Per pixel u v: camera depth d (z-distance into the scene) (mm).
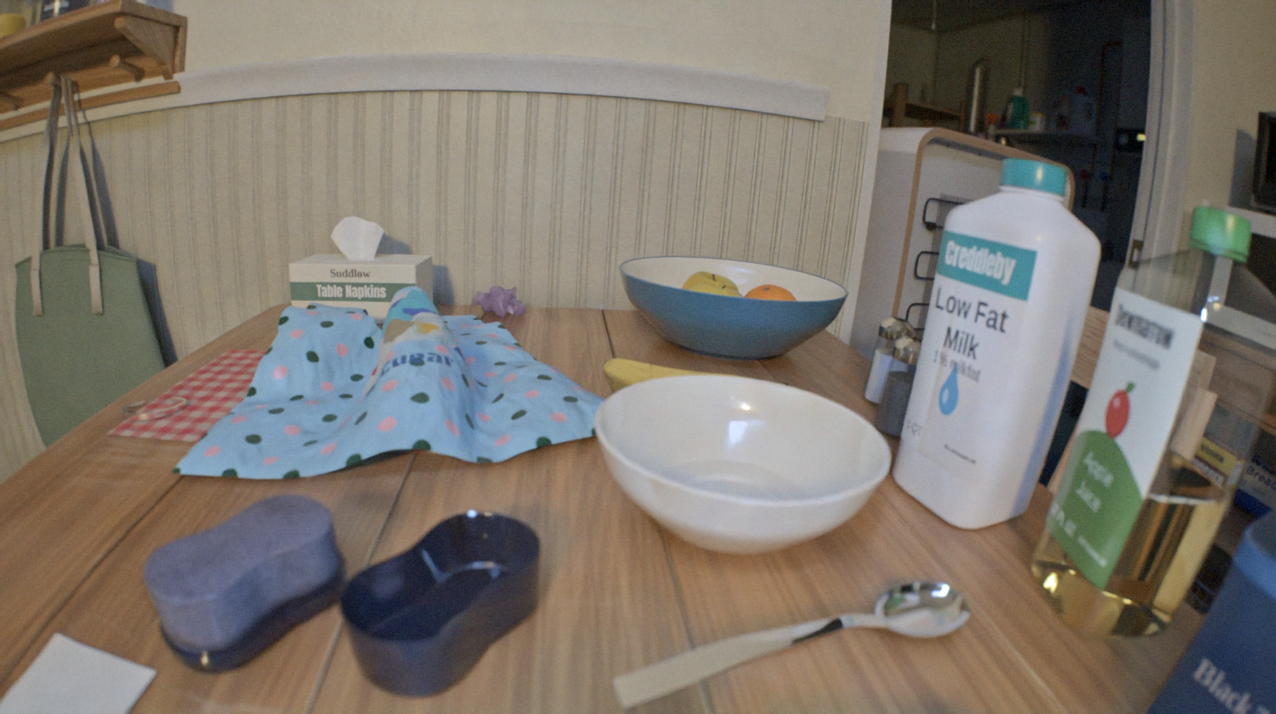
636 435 380
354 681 210
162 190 716
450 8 698
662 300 598
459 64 715
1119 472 232
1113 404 243
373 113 734
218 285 782
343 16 679
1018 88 2964
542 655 239
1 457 805
